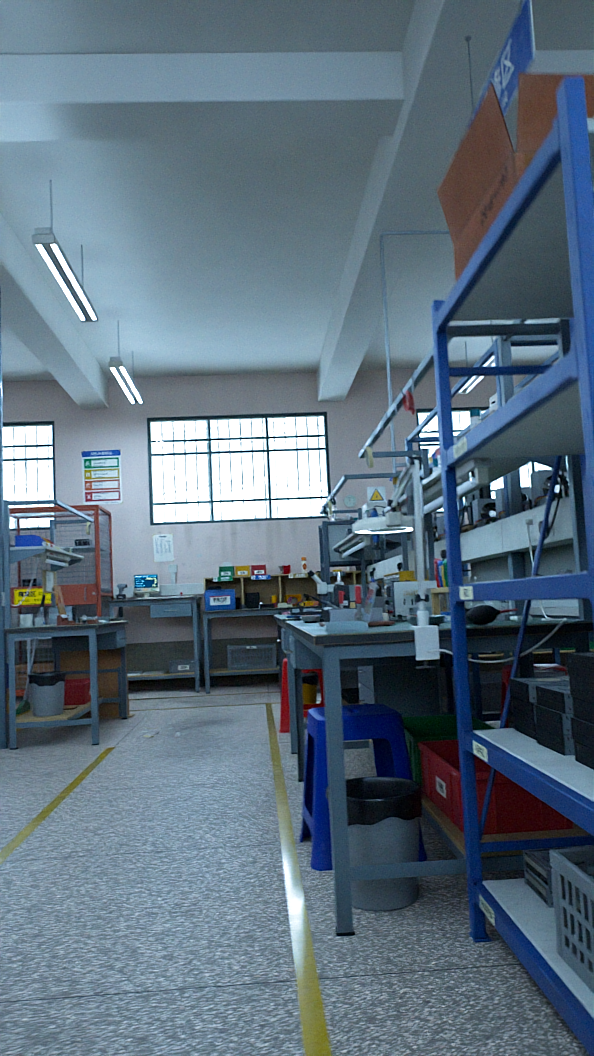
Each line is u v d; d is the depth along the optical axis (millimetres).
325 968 1784
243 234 5431
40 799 3553
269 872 2441
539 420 1585
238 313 6893
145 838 2868
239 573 8194
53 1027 1584
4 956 1926
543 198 1410
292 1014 1591
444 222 5394
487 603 3494
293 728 4352
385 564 5344
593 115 1570
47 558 5305
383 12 3438
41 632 4992
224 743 4784
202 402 8655
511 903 1753
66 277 4976
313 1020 1562
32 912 2204
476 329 2100
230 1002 1651
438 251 5843
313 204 5067
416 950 1853
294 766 4012
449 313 1906
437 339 2019
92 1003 1674
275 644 8459
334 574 8228
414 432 4756
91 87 3584
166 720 5894
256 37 3553
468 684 1945
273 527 8574
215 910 2156
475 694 3656
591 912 1334
